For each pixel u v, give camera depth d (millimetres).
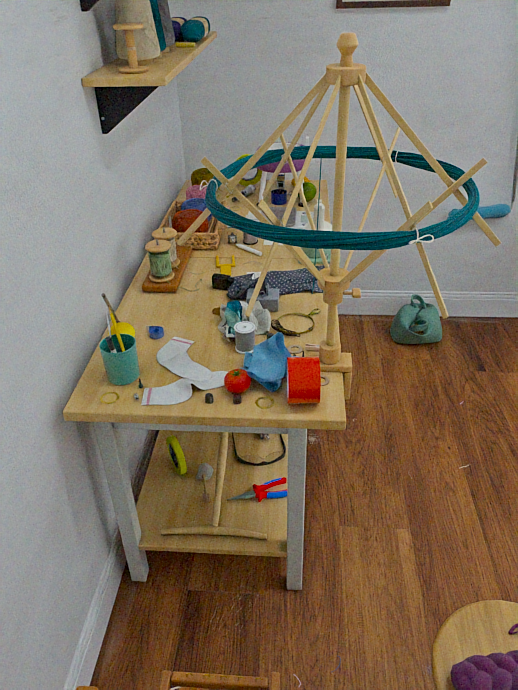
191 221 1853
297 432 1326
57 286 1262
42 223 1182
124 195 1720
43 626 1228
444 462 2076
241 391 1240
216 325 1492
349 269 2804
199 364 1348
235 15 2230
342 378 1297
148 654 1533
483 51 2235
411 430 2217
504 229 2632
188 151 2539
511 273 2752
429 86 2320
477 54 2243
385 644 1540
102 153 1525
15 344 1081
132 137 1787
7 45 1029
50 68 1204
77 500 1403
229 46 2292
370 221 2658
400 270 2786
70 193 1321
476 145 2434
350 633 1567
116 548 1680
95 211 1483
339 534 1842
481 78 2289
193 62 2335
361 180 2554
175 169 2395
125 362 1261
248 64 2324
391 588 1673
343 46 950
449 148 2449
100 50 1494
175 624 1600
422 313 2651
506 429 2208
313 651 1529
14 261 1071
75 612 1406
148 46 1460
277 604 1641
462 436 2183
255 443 1939
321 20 2217
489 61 2253
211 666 1504
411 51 2254
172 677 667
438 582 1685
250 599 1656
